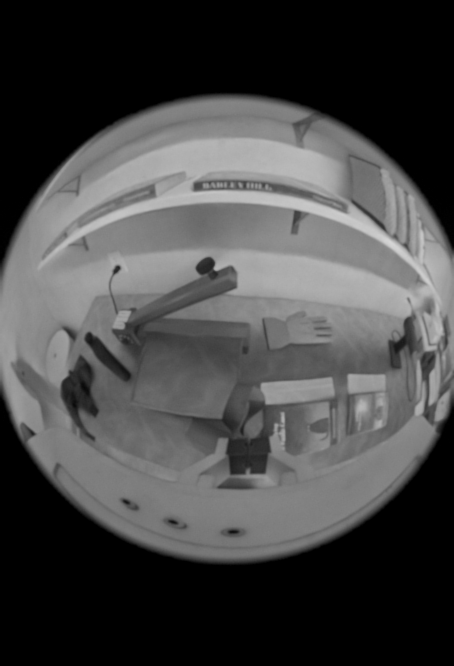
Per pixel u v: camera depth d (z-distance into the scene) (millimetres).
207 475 54
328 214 198
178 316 665
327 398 489
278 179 221
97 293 762
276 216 449
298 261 572
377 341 589
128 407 479
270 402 497
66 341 897
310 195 189
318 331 604
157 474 950
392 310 659
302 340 584
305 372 542
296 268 597
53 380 713
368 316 661
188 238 537
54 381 711
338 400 481
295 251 541
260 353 583
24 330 452
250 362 567
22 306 376
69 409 416
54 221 272
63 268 584
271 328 613
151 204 209
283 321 632
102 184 280
